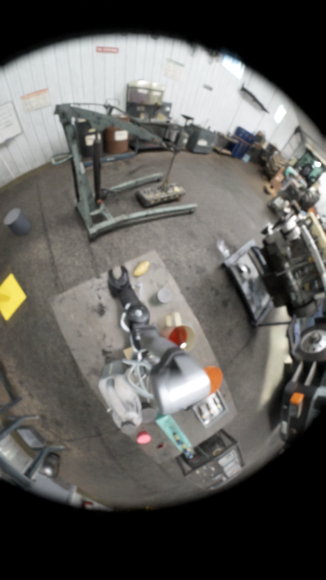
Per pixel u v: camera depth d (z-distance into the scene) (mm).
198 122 2293
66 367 1199
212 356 542
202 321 1417
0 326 1273
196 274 1611
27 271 1542
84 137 1751
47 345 1266
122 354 549
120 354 549
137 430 397
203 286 1562
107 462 651
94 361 532
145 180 1966
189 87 1093
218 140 3088
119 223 1626
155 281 668
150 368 249
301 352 838
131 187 2104
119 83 1014
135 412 271
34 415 880
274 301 999
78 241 1704
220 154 3447
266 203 2526
